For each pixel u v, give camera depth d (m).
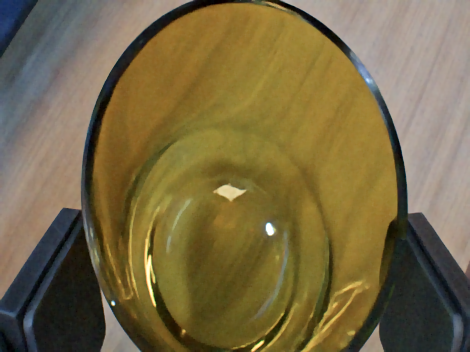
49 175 0.197
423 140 0.238
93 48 0.216
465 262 0.225
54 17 0.216
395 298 0.091
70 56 0.213
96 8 0.221
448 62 0.253
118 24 0.222
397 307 0.089
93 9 0.221
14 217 0.187
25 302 0.059
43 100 0.205
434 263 0.076
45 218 0.191
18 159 0.195
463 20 0.263
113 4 0.224
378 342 0.206
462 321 0.061
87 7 0.221
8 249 0.182
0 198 0.188
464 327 0.060
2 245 0.182
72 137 0.204
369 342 0.205
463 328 0.061
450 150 0.239
